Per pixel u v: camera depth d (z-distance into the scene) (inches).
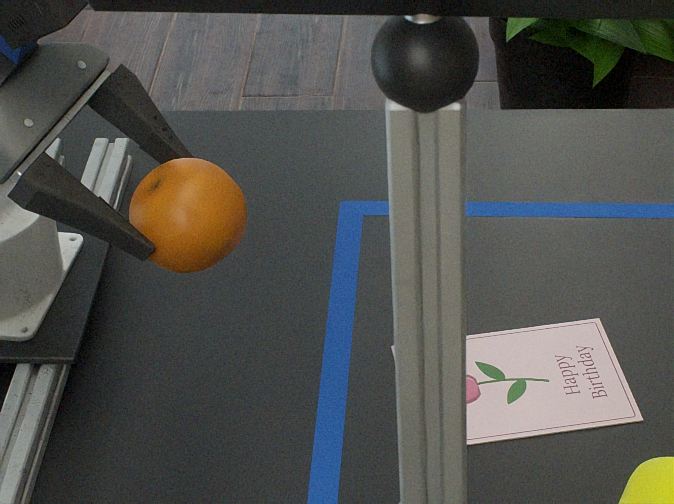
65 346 47.64
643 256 52.05
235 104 115.14
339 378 48.09
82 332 48.15
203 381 48.29
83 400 47.89
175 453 45.91
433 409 19.17
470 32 16.40
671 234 52.90
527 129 58.27
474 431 45.93
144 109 40.48
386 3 15.94
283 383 48.05
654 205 54.19
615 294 50.59
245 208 39.47
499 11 15.95
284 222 54.49
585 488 44.04
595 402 46.63
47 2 35.53
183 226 38.35
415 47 16.11
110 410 47.48
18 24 36.21
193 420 46.96
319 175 56.60
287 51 120.72
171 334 50.11
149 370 48.81
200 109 114.85
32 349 47.60
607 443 45.38
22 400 46.43
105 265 51.00
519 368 47.93
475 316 50.07
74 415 47.39
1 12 36.18
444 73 16.16
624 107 102.85
